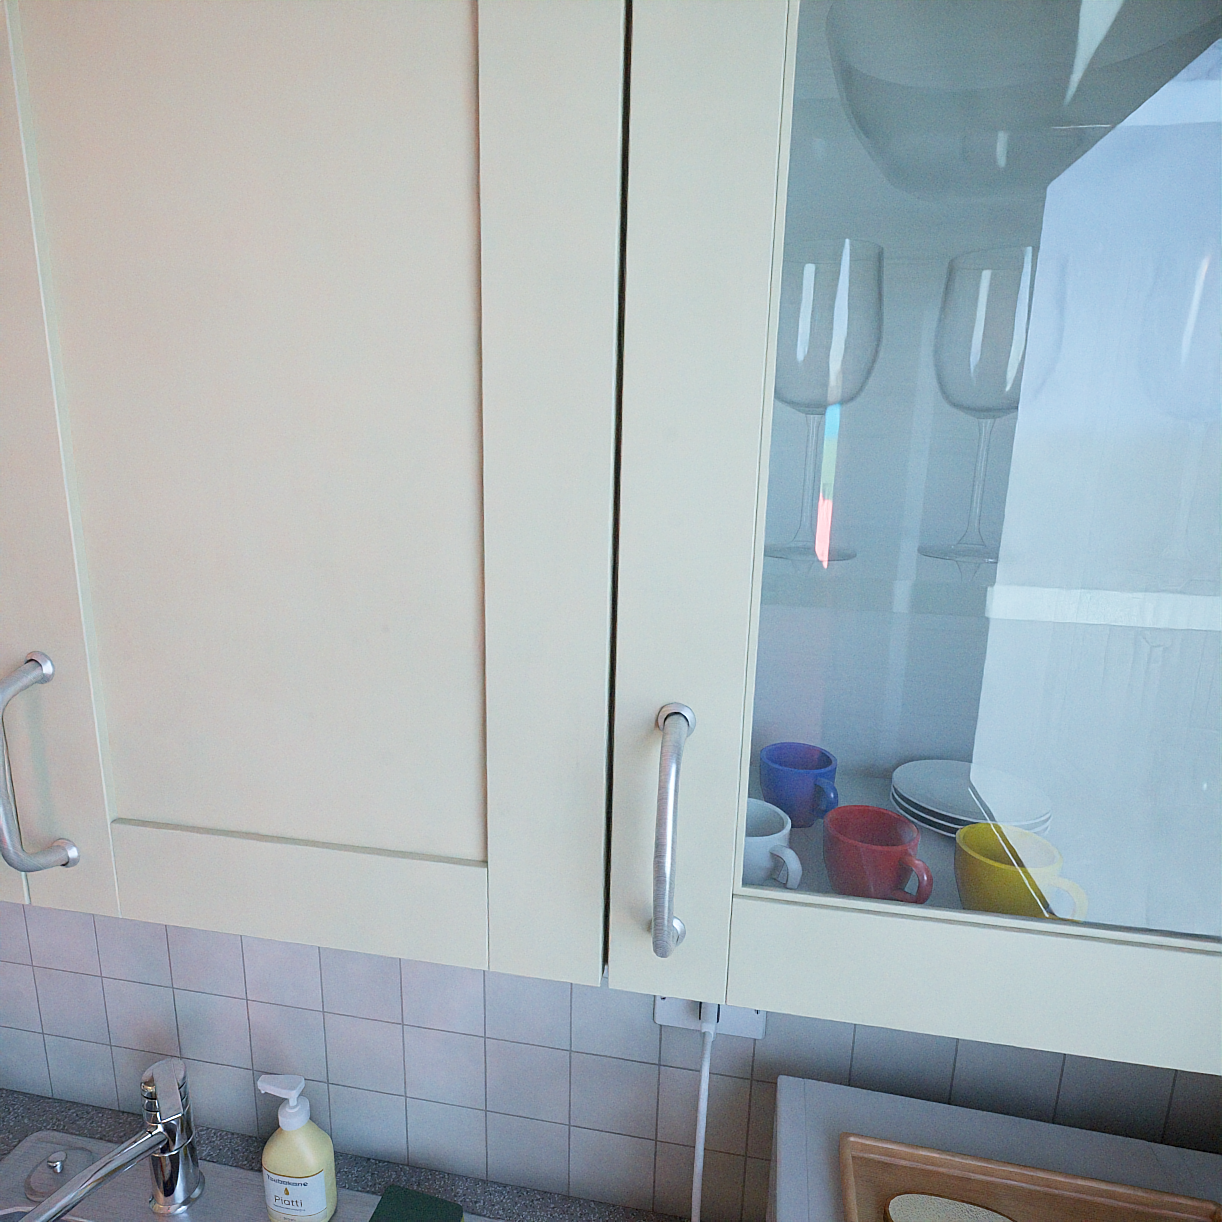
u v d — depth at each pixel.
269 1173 0.861
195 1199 0.904
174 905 0.516
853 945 0.436
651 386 0.392
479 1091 0.915
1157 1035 0.416
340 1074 0.947
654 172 0.371
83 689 0.492
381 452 0.433
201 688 0.486
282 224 0.416
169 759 0.501
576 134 0.374
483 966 0.483
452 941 0.483
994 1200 0.649
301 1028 0.942
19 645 0.494
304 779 0.487
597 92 0.369
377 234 0.408
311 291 0.421
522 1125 0.914
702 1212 0.895
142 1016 0.984
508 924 0.473
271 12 0.395
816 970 0.444
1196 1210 0.636
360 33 0.389
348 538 0.447
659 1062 0.863
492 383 0.406
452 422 0.422
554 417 0.404
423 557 0.442
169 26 0.405
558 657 0.431
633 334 0.389
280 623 0.467
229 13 0.398
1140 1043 0.419
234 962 0.939
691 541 0.405
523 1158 0.924
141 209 0.428
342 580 0.453
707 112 0.362
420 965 0.892
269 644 0.471
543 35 0.367
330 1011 0.929
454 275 0.406
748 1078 0.847
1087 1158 0.695
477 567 0.437
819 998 0.447
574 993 0.864
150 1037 0.989
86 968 0.983
